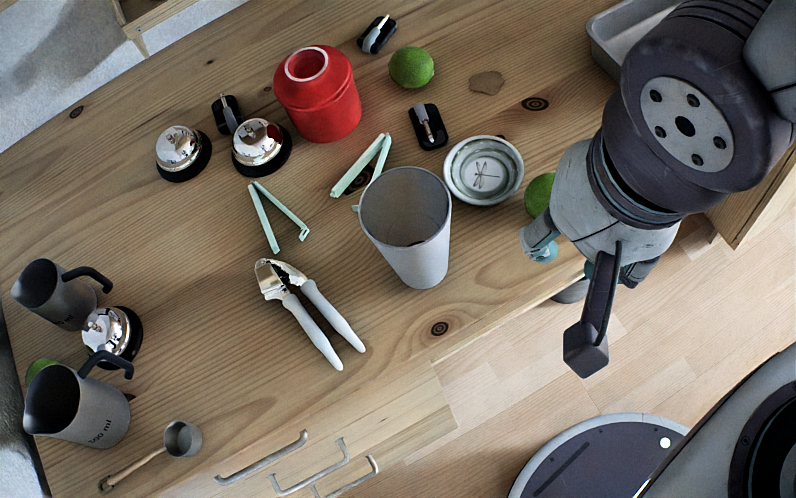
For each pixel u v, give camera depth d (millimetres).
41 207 890
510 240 744
